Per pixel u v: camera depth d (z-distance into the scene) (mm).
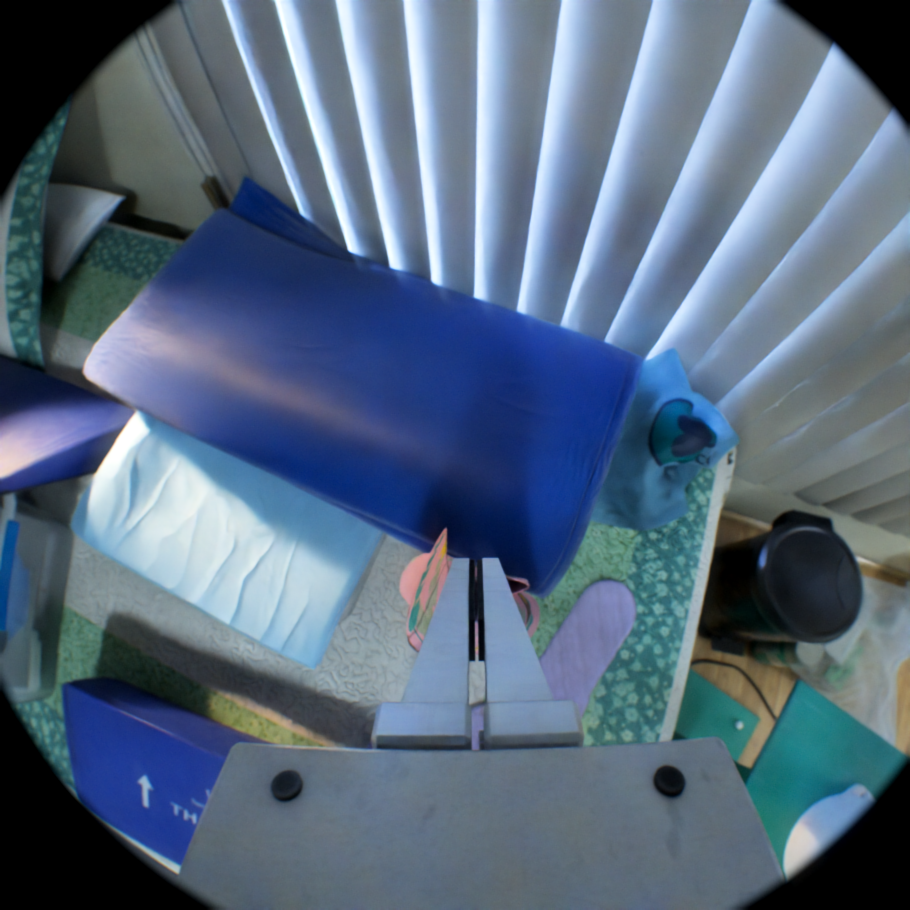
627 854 72
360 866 71
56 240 770
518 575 508
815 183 419
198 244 638
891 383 605
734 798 80
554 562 518
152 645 596
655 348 766
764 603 909
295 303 608
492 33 406
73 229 789
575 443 543
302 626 529
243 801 80
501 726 104
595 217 569
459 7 385
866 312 520
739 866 67
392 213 677
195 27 464
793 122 385
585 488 537
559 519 519
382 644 606
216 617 536
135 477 571
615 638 607
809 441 804
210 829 74
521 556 503
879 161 368
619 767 88
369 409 555
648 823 77
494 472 525
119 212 1019
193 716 527
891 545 1177
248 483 589
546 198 565
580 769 88
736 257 543
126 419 652
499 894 67
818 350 609
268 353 580
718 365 724
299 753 91
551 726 104
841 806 484
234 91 545
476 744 557
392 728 103
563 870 70
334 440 503
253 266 628
